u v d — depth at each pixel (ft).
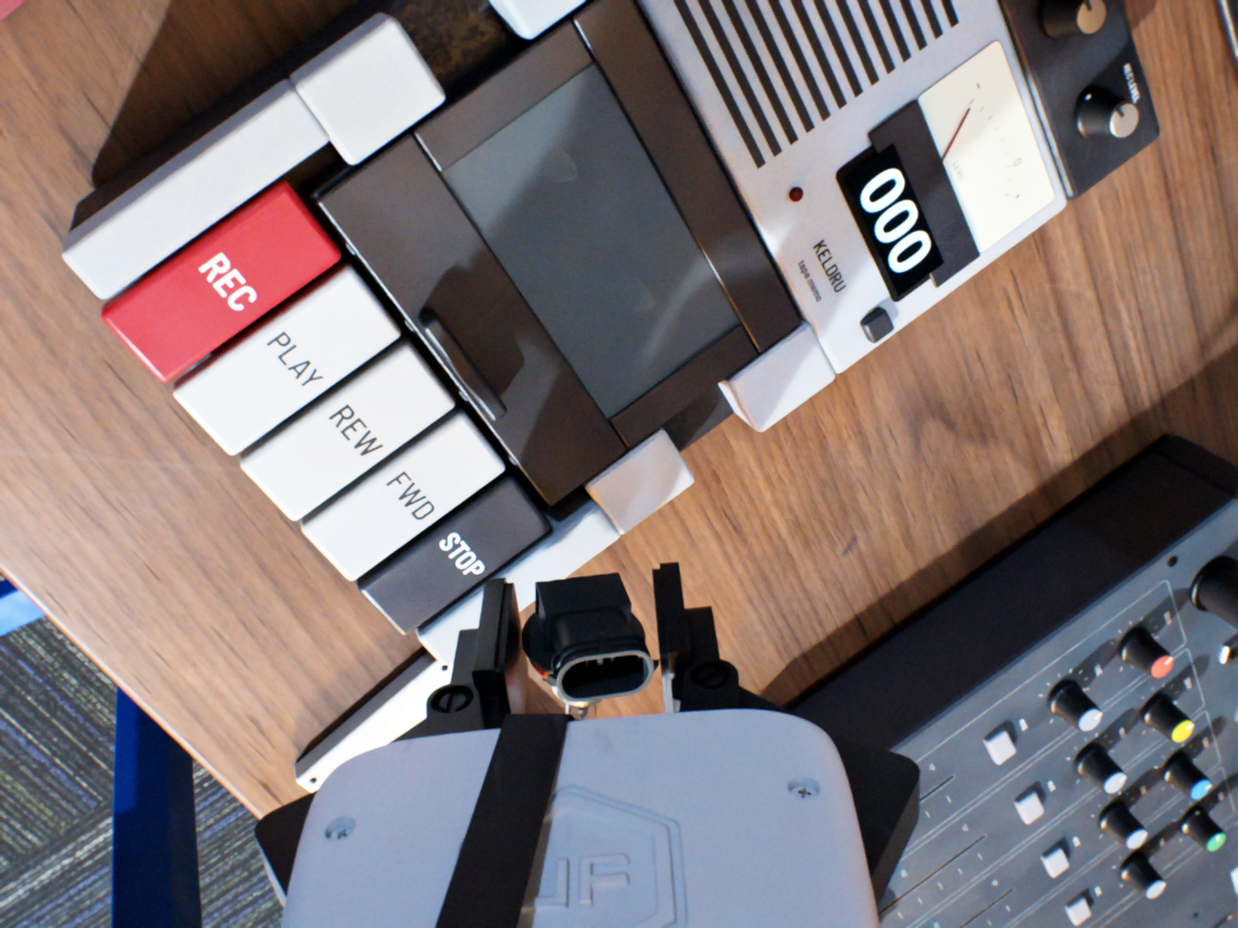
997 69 1.017
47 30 0.908
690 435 1.125
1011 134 1.048
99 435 1.050
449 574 1.038
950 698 1.366
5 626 2.900
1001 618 1.417
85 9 0.911
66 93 0.931
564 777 0.691
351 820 0.687
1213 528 1.385
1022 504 1.480
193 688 1.185
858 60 0.969
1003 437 1.423
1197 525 1.381
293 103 0.833
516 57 0.876
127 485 1.078
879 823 0.732
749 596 1.388
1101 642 1.398
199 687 1.187
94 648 1.131
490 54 0.917
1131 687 1.454
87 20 0.915
